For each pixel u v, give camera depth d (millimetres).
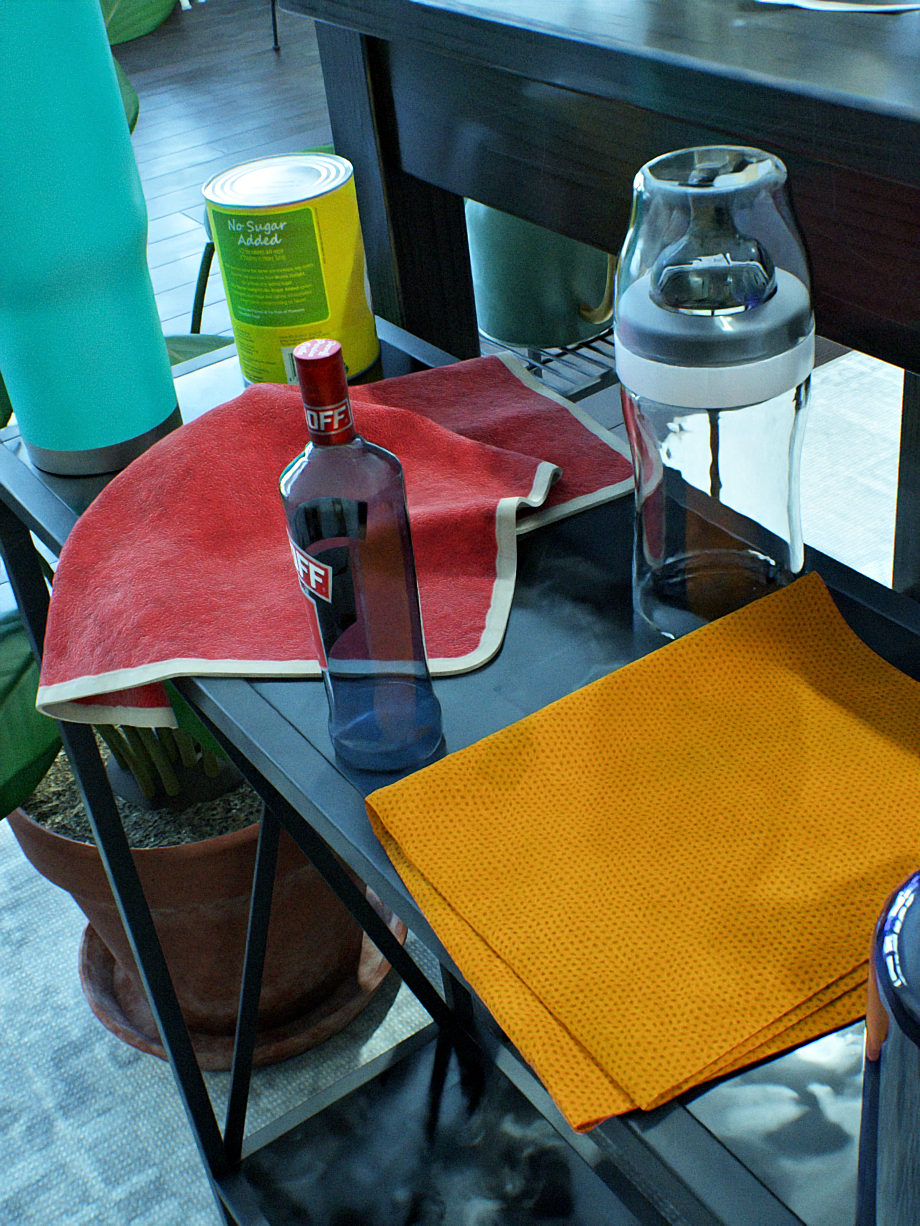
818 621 551
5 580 2030
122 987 1383
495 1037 1182
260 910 1030
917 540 1382
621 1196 1056
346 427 466
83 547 656
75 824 1214
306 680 578
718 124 600
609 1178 1068
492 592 609
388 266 907
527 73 692
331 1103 1147
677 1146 392
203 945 1215
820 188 599
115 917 1207
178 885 1139
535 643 581
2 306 688
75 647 631
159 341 732
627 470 678
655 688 530
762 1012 419
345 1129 1126
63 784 1260
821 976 428
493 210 1218
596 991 431
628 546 631
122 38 1025
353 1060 1302
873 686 534
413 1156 1101
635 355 508
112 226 676
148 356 723
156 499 663
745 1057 411
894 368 2248
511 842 486
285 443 680
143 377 723
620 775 506
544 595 608
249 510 662
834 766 499
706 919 450
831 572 599
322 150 1168
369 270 930
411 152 848
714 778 501
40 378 706
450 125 804
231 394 793
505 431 709
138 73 4186
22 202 651
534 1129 1109
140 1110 1283
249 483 667
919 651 552
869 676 539
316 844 1029
